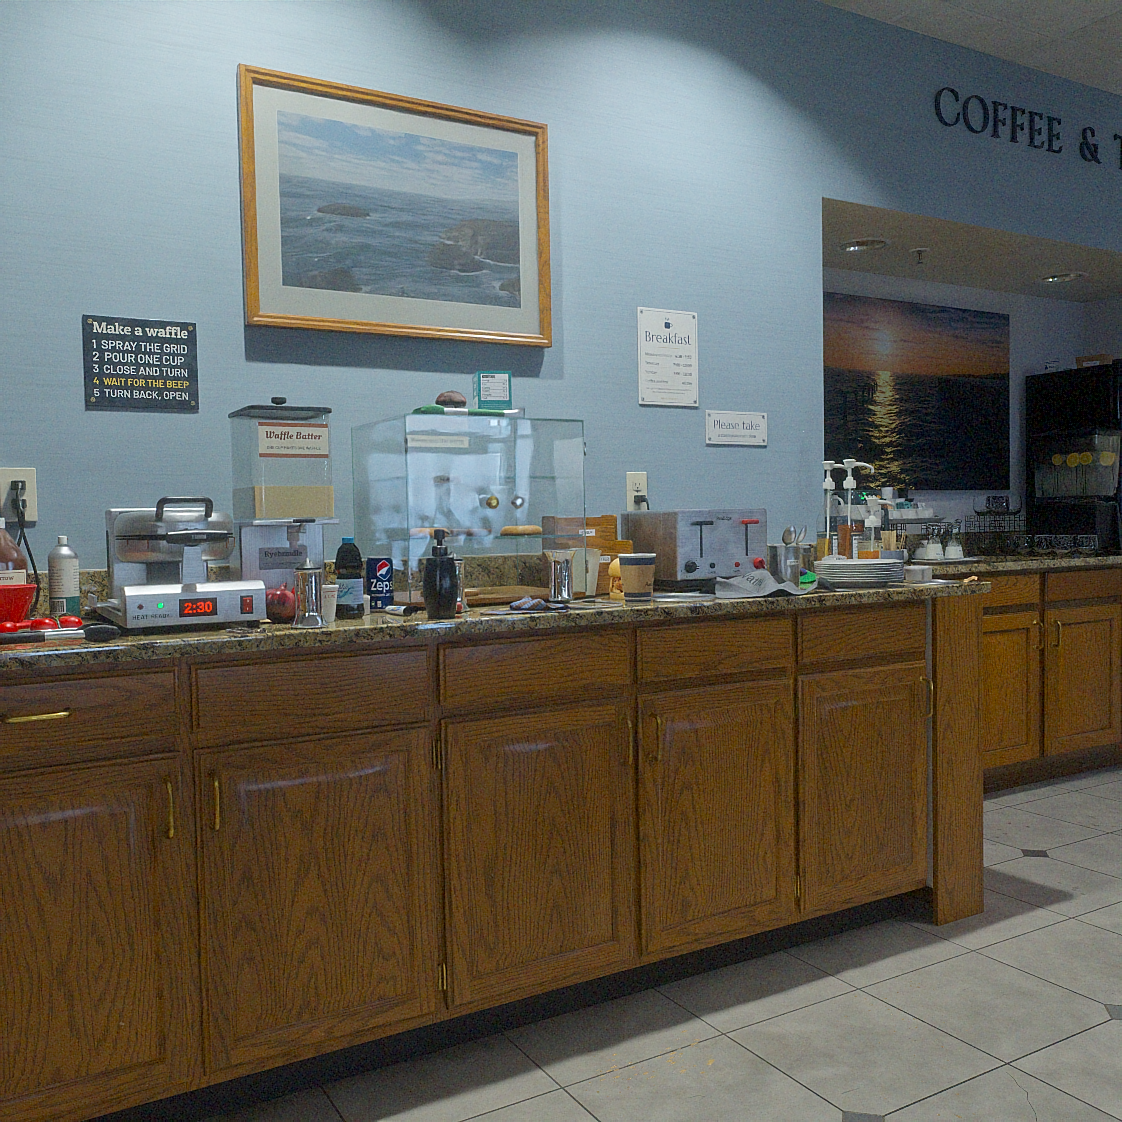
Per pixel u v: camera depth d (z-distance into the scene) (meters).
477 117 2.750
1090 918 2.856
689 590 2.791
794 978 2.522
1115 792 4.124
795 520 3.380
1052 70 3.924
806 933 2.727
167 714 1.828
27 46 2.249
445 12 2.728
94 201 2.322
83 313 2.317
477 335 2.765
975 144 3.764
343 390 2.618
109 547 2.227
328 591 2.067
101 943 1.785
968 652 2.853
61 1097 1.759
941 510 4.750
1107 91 4.142
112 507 2.357
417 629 2.037
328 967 1.987
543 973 2.223
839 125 3.432
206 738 1.882
